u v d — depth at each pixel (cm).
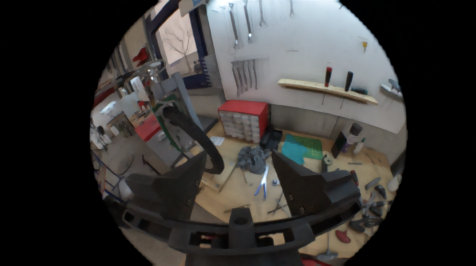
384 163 39.7
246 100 75.5
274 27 37.5
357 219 26.7
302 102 58.2
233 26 40.9
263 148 66.9
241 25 41.9
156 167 168.8
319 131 81.8
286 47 42.4
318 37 32.3
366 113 40.3
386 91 26.2
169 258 59.7
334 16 21.6
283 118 91.1
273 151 12.2
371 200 28.6
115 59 183.7
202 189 52.1
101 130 246.4
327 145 62.6
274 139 72.9
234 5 34.1
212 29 47.8
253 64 52.2
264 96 67.3
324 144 63.7
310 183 6.2
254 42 46.7
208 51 62.9
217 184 51.6
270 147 68.2
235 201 46.3
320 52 36.6
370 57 23.7
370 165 43.3
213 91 87.6
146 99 177.5
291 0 23.3
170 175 6.6
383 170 37.0
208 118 105.1
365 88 33.9
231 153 69.2
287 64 48.2
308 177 6.4
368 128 55.7
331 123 72.0
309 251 24.7
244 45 49.8
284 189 9.6
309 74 46.3
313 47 36.6
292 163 9.2
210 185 51.9
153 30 60.3
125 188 128.2
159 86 26.6
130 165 166.1
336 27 24.8
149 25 57.2
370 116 39.6
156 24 54.3
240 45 50.5
